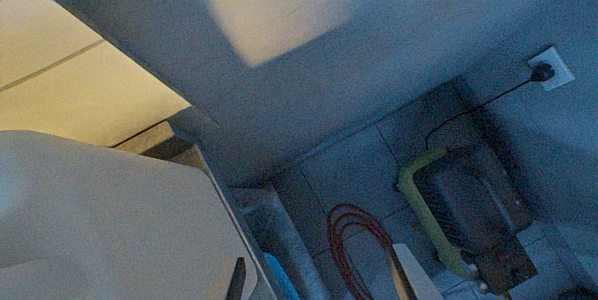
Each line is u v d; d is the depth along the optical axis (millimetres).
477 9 468
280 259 962
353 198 1196
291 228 970
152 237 146
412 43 462
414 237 1181
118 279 112
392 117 1222
